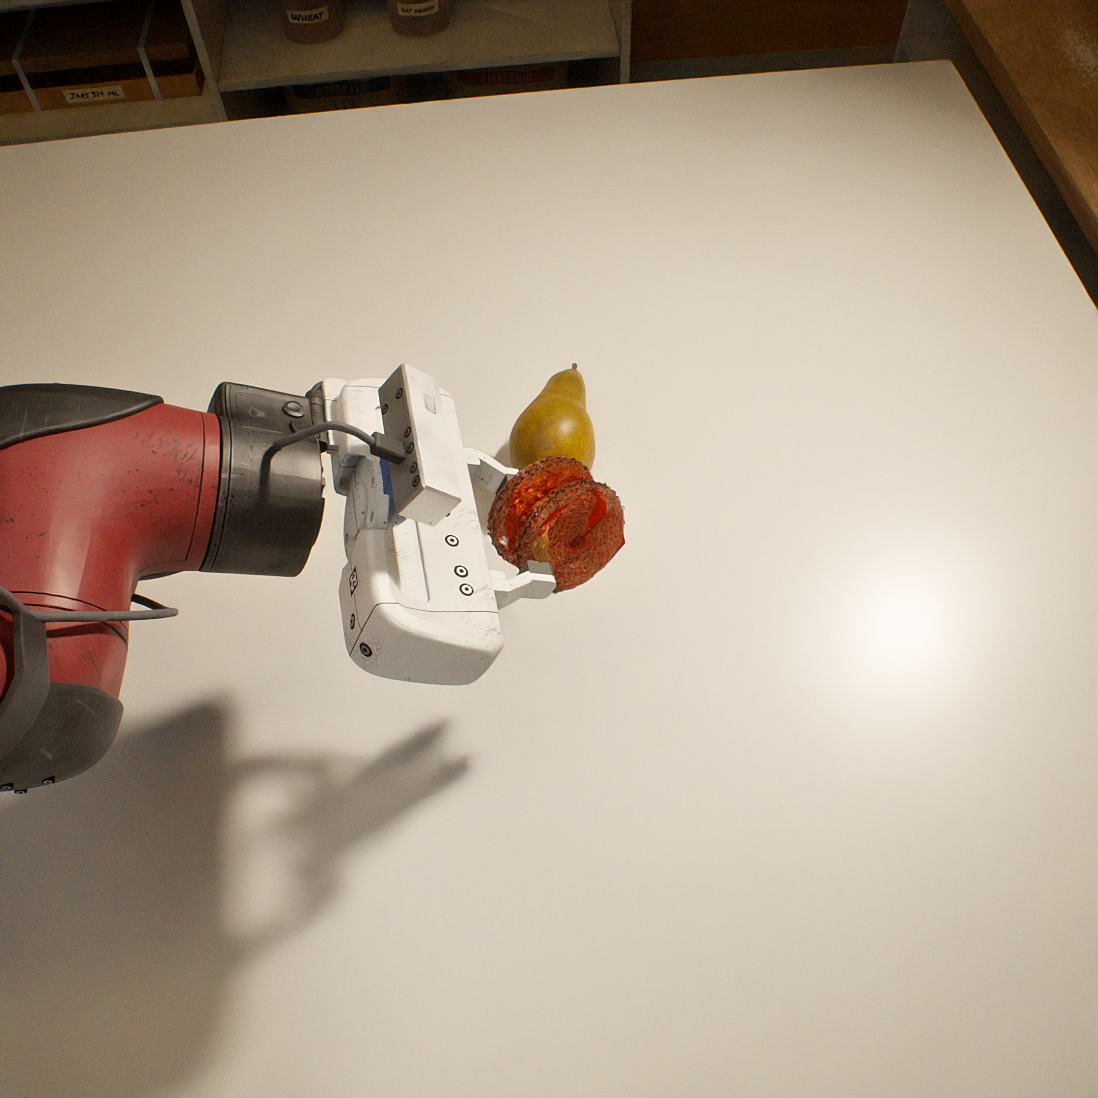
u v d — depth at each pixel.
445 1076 0.621
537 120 1.140
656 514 0.845
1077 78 1.145
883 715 0.743
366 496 0.564
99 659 0.438
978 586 0.800
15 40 1.855
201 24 1.740
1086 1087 0.607
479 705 0.756
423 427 0.531
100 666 0.438
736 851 0.693
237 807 0.717
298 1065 0.626
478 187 1.078
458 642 0.523
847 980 0.646
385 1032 0.636
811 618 0.789
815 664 0.767
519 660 0.775
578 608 0.798
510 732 0.744
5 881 0.692
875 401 0.905
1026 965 0.647
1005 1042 0.623
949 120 1.125
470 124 1.139
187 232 1.052
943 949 0.654
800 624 0.786
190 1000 0.648
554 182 1.080
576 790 0.719
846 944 0.658
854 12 2.427
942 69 1.179
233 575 0.822
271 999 0.648
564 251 1.021
